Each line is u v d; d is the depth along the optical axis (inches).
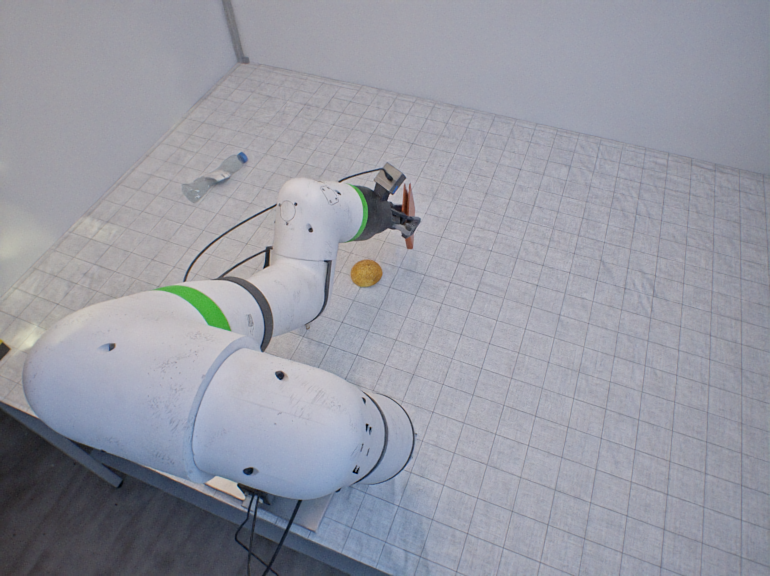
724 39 49.20
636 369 43.63
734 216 53.95
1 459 74.67
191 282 22.44
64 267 50.90
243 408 15.28
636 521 36.55
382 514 37.09
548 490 37.92
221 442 15.25
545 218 54.03
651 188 56.53
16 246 48.87
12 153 45.89
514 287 48.83
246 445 15.08
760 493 37.51
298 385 15.75
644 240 52.10
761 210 54.43
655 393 42.32
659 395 42.21
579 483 38.18
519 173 58.15
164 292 20.18
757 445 39.62
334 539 36.14
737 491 37.63
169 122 63.34
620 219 53.84
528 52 57.25
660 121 57.58
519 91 61.14
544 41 55.70
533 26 54.94
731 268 49.88
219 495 37.97
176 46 60.74
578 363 44.04
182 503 70.94
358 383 43.19
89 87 51.37
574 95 59.02
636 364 43.91
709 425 40.64
